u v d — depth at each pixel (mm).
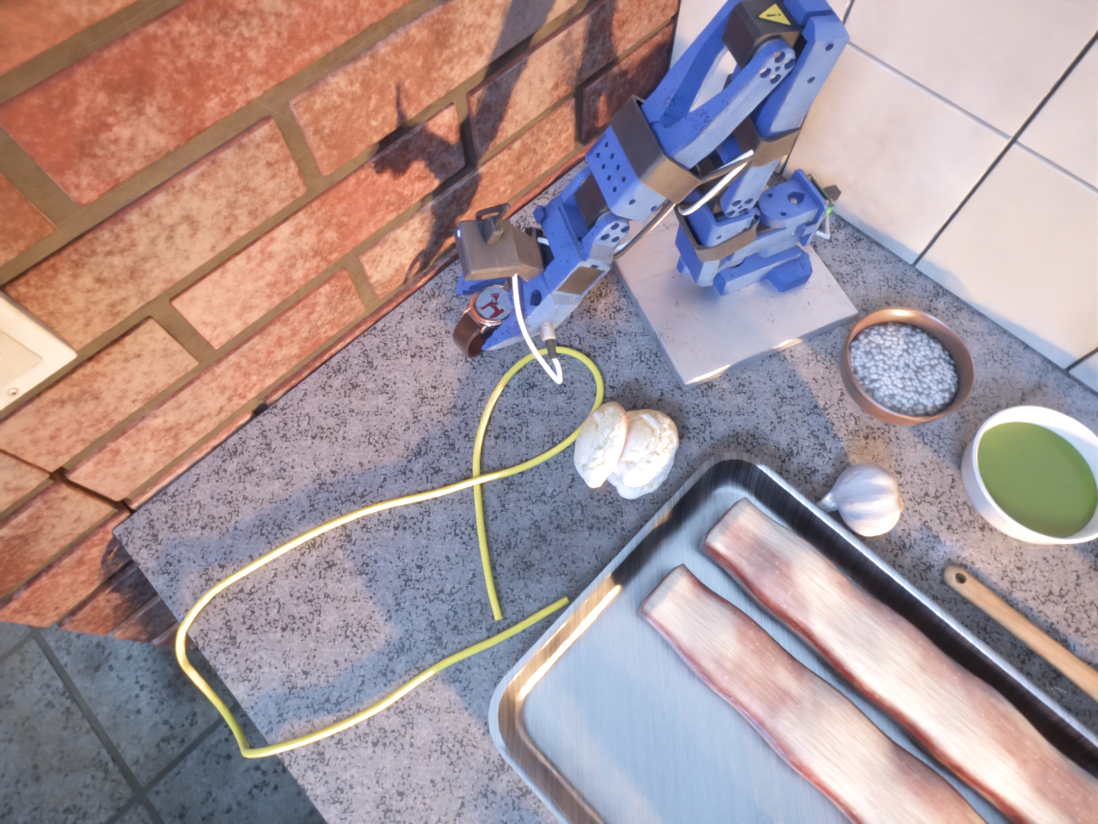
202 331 471
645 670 488
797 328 583
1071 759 460
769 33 364
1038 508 500
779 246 579
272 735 475
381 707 476
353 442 562
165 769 1271
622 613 504
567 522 534
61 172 334
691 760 465
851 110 562
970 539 525
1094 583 511
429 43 445
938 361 550
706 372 567
